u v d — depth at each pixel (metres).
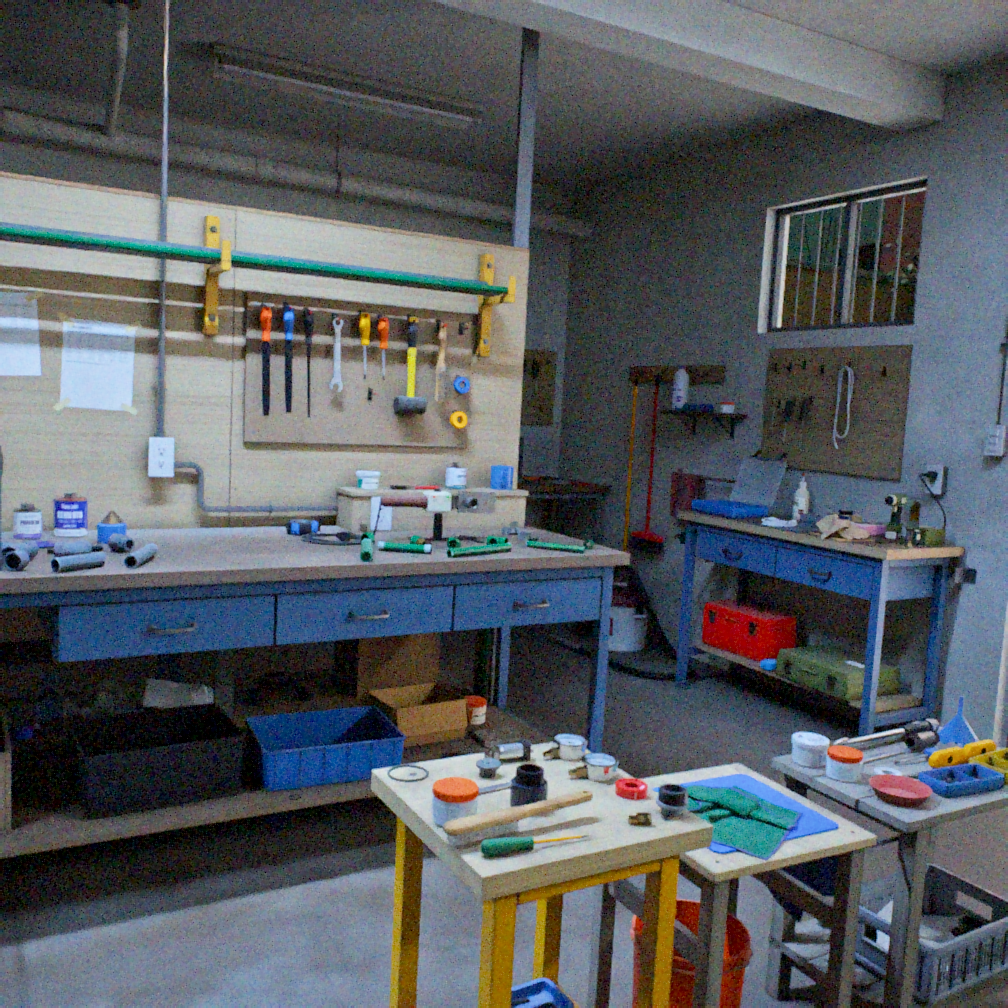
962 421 3.768
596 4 2.998
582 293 6.071
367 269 2.979
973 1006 2.194
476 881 1.345
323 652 4.900
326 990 2.127
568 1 2.949
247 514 3.038
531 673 4.717
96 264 2.743
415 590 2.605
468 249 3.307
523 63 3.338
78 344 2.743
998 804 1.968
